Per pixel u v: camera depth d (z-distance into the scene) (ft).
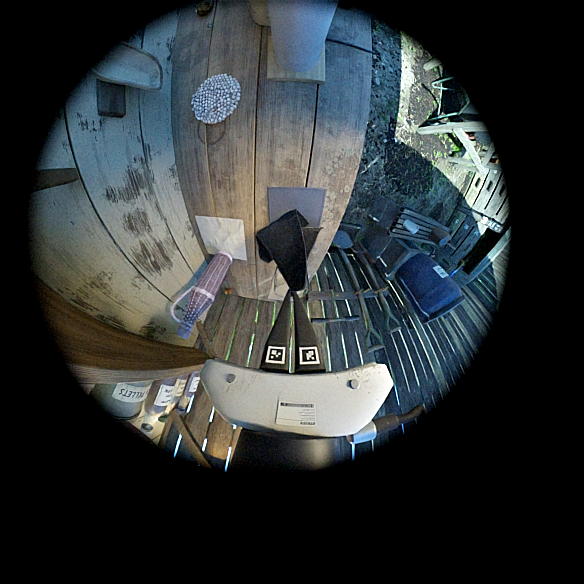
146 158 0.484
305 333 0.244
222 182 0.860
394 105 1.053
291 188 0.823
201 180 0.861
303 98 0.434
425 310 0.889
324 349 1.405
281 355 0.183
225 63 0.282
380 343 0.988
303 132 0.578
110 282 0.308
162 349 0.448
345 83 0.299
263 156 0.713
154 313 0.616
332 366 1.100
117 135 0.219
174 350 0.569
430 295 0.899
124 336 0.247
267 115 0.537
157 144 0.524
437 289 0.800
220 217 1.067
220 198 0.948
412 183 2.130
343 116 0.452
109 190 0.292
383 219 2.537
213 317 1.898
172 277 0.909
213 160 0.754
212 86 0.396
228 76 0.355
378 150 2.022
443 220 2.192
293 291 0.480
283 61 0.240
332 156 0.635
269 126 0.582
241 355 1.346
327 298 1.976
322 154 0.643
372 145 2.010
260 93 0.441
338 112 0.444
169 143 0.628
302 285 0.462
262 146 0.671
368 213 3.235
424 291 1.070
